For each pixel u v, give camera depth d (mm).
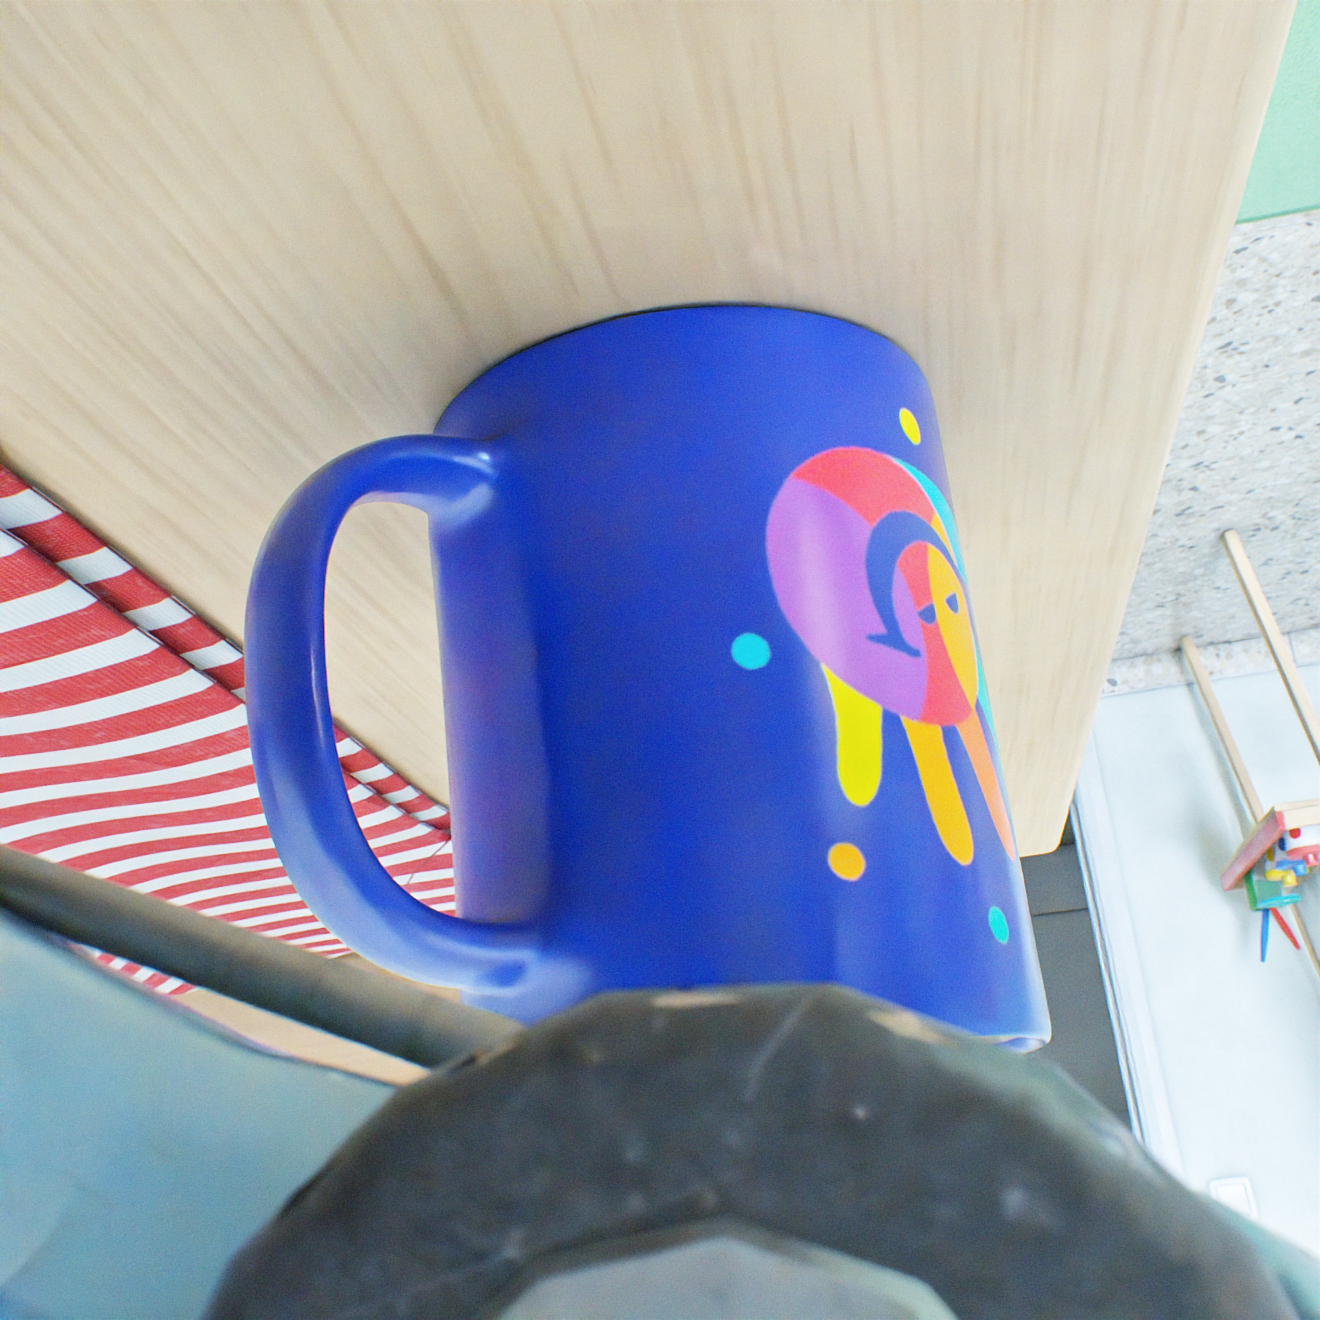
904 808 200
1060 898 5197
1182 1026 3176
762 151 189
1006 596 343
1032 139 193
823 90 180
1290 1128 3084
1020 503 297
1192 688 3385
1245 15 176
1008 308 230
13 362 214
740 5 166
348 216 192
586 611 207
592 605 207
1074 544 319
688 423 212
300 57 166
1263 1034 3146
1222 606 3165
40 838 400
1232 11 175
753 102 181
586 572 209
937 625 217
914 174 197
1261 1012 3159
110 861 430
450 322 217
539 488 214
